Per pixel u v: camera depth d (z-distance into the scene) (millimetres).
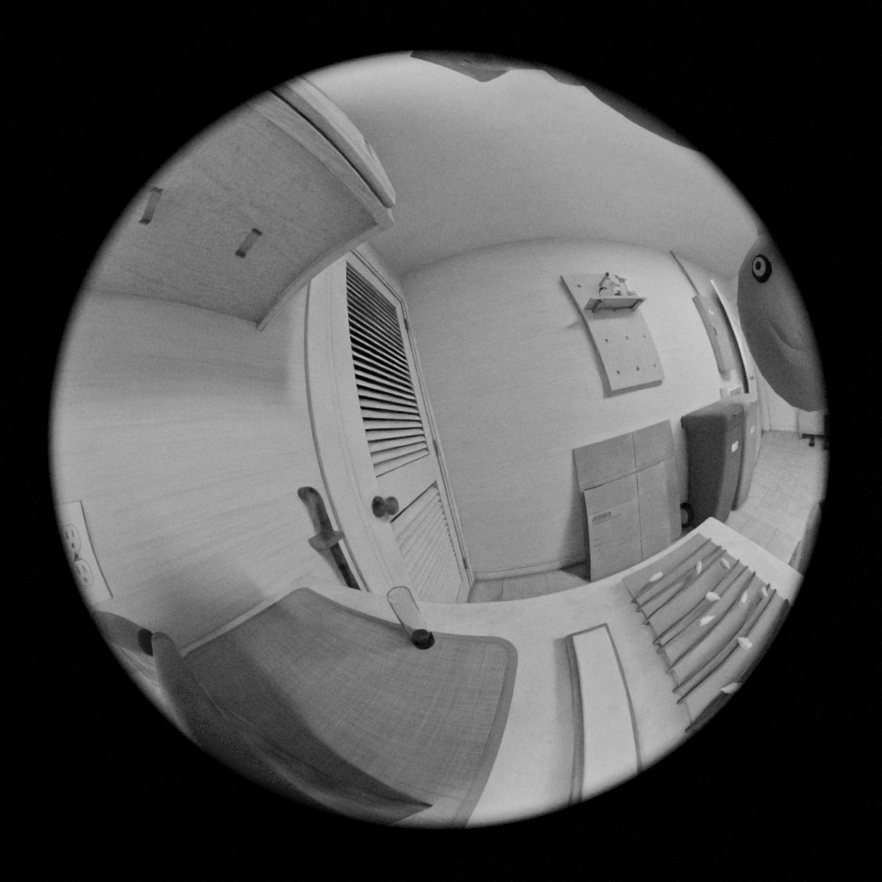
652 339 674
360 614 153
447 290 1105
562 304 901
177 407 97
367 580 361
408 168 295
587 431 942
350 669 75
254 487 215
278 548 220
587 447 940
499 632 111
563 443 992
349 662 83
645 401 787
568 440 982
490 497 1138
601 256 711
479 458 1141
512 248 930
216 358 159
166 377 72
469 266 1041
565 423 981
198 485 122
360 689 55
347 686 56
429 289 1139
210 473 145
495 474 1120
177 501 82
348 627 130
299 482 305
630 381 784
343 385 488
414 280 1163
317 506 281
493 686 56
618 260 659
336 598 184
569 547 1001
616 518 796
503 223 746
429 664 86
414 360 1101
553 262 861
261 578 167
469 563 1159
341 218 120
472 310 1075
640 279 622
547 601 127
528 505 1074
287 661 62
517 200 521
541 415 1020
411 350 1102
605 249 675
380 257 908
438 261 1097
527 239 879
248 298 165
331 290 461
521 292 970
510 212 636
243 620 91
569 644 67
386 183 87
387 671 78
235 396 200
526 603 135
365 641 113
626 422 851
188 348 102
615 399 866
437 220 716
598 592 106
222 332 161
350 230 147
